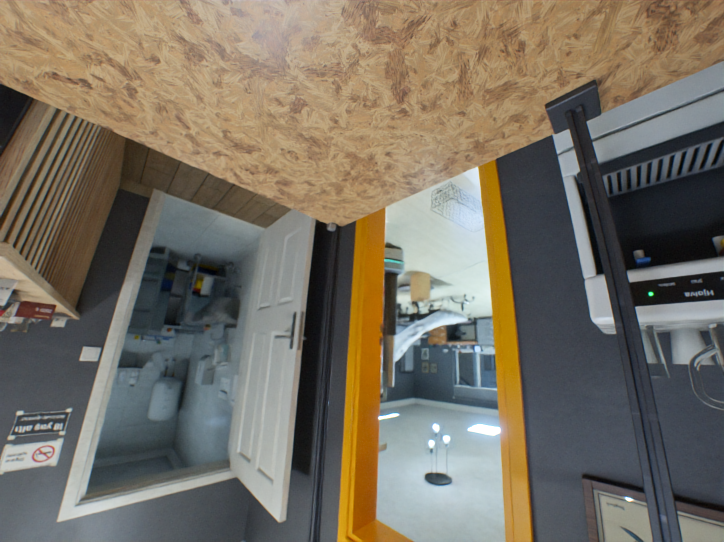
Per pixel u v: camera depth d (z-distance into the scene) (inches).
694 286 17.20
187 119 15.82
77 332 58.70
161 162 63.26
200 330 149.80
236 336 113.72
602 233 11.61
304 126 16.33
